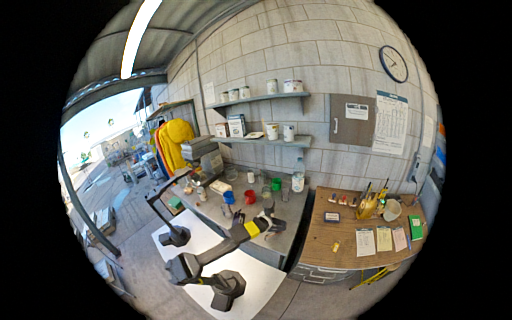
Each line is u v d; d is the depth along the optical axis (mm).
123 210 1606
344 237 437
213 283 279
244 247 824
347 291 316
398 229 225
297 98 756
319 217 631
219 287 284
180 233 648
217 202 905
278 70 730
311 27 443
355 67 438
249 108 985
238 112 1057
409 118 277
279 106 849
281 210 759
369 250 274
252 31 650
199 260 237
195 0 343
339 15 255
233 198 873
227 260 544
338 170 783
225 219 738
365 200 477
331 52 481
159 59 1119
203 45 911
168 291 465
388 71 264
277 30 568
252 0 535
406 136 339
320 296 427
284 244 519
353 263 267
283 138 807
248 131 1085
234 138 972
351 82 505
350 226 483
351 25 260
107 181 2991
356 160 674
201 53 970
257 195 940
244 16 587
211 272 455
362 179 681
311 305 357
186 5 371
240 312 209
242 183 1121
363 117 495
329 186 869
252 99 728
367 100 439
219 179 1228
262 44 680
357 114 512
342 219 554
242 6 627
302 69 645
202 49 940
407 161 366
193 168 842
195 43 909
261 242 555
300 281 645
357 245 349
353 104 505
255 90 889
